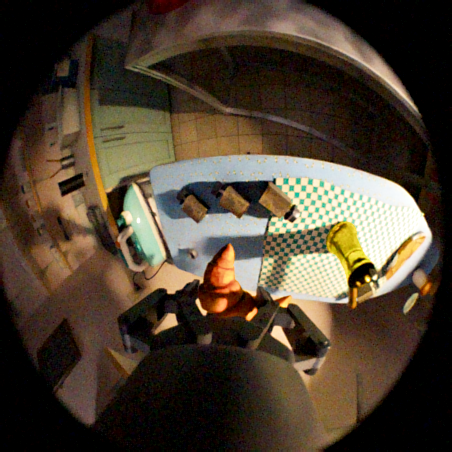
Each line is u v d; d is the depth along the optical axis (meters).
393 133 0.317
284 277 0.328
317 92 0.535
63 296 0.467
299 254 0.280
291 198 0.232
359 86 0.319
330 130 0.641
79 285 0.585
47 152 0.347
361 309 0.359
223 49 0.403
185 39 0.110
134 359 0.322
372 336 0.232
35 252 0.350
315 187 0.203
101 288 0.602
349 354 0.236
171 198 0.347
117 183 0.664
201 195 0.308
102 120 0.443
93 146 0.432
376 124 0.348
